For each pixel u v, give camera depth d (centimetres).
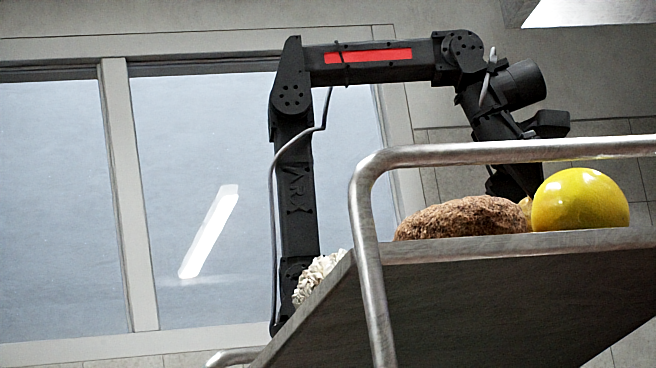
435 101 497.1
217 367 254.7
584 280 203.2
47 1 479.5
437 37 248.6
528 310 212.3
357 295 194.4
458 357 229.8
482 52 247.8
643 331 487.2
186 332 455.8
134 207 465.2
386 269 186.6
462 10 509.7
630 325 227.8
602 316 220.9
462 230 192.6
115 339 450.7
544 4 434.5
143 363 450.2
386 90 494.6
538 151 191.5
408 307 202.5
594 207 196.7
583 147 193.1
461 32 248.6
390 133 490.4
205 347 455.6
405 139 490.6
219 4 491.7
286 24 494.5
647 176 504.9
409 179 486.6
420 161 187.5
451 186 488.9
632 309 219.9
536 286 202.4
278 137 241.8
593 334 229.3
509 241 189.3
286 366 220.1
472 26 508.6
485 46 507.3
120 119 473.0
